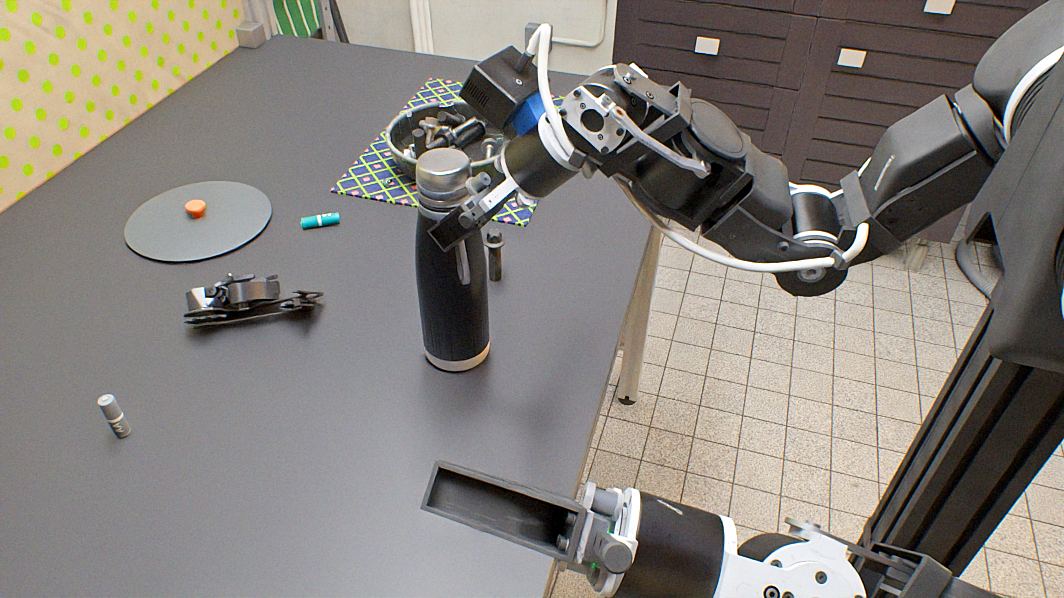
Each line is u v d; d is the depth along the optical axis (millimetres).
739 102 2032
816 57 1899
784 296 2171
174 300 907
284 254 977
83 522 681
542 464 737
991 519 571
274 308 900
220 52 1413
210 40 1380
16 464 727
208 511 692
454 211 634
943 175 561
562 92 1336
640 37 2000
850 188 633
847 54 1845
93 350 843
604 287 938
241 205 1043
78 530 675
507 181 632
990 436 521
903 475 642
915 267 2260
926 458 581
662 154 562
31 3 1021
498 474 727
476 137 1179
